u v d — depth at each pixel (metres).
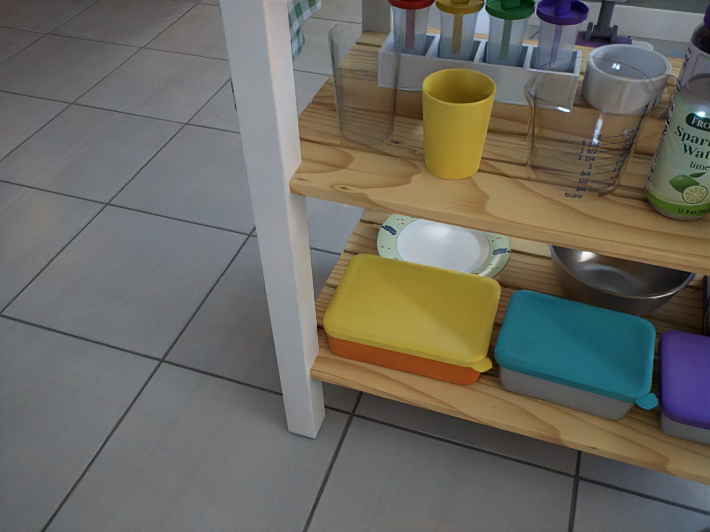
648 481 0.945
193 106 1.726
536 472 0.959
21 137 1.636
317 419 0.989
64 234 1.366
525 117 0.768
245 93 0.624
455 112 0.623
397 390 0.873
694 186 0.594
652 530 0.894
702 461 0.790
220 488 0.951
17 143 1.617
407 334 0.866
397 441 1.001
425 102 0.641
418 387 0.876
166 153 1.572
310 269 0.814
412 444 0.996
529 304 0.884
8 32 2.078
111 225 1.384
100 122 1.679
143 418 1.039
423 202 0.658
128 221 1.392
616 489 0.940
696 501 0.922
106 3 2.227
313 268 1.277
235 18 0.576
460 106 0.618
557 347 0.830
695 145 0.571
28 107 1.741
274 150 0.658
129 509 0.931
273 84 0.608
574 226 0.627
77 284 1.259
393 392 0.871
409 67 0.796
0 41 2.032
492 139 0.736
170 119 1.682
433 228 1.095
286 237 0.734
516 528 0.900
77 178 1.506
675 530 0.893
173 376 1.097
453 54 0.833
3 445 1.010
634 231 0.620
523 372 0.812
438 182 0.681
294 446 0.998
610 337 0.840
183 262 1.297
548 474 0.956
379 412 1.039
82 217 1.405
